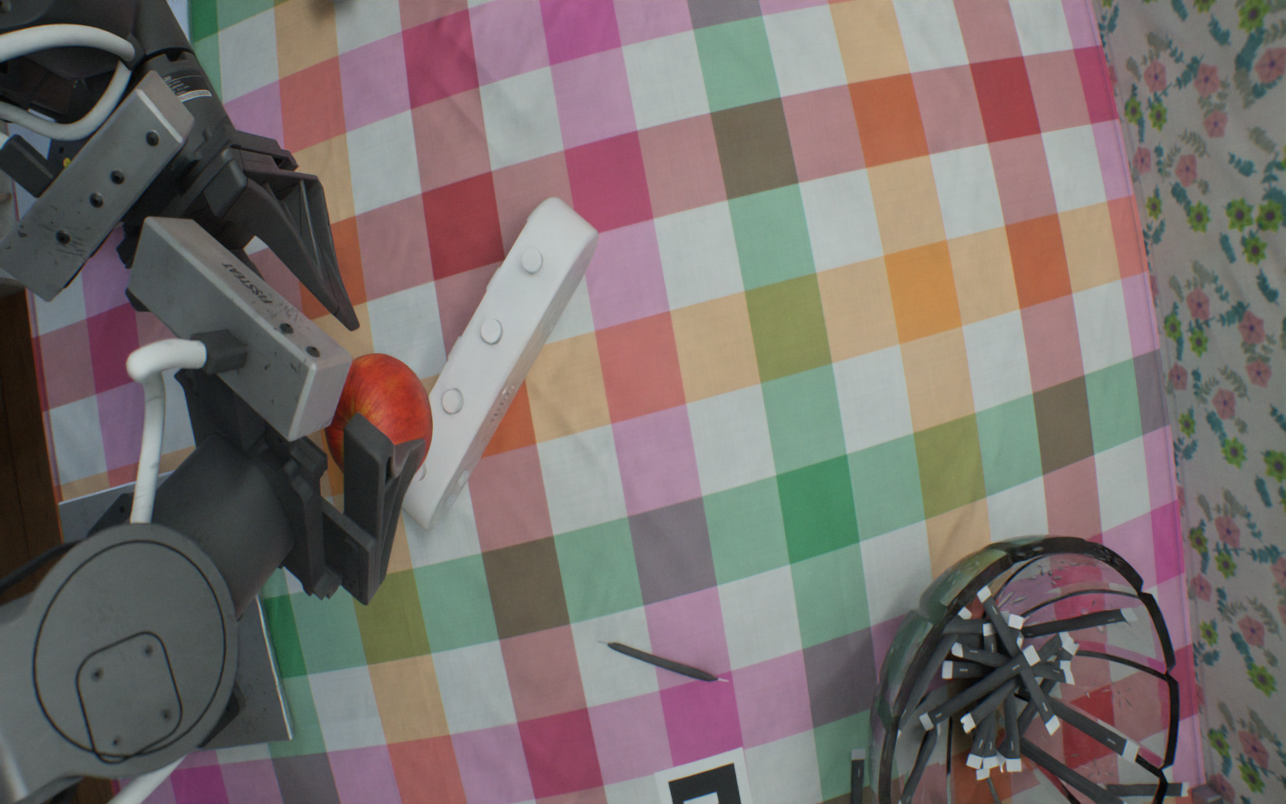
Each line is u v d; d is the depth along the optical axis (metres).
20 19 0.201
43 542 1.339
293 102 0.510
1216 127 0.410
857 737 0.507
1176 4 0.422
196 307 0.193
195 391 0.238
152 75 0.213
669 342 0.508
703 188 0.509
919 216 0.509
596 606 0.507
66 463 0.508
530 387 0.508
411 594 0.507
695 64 0.510
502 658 0.507
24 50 0.197
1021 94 0.510
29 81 0.263
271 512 0.243
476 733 0.507
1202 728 0.503
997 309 0.509
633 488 0.508
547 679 0.507
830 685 0.507
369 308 0.509
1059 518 0.508
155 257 0.194
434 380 0.508
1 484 1.340
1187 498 0.496
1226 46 0.390
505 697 0.507
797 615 0.507
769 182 0.509
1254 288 0.402
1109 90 0.510
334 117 0.510
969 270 0.509
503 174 0.509
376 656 0.507
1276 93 0.364
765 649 0.507
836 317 0.509
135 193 0.215
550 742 0.507
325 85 0.510
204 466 0.231
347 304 0.362
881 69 0.510
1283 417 0.395
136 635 0.145
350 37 0.510
